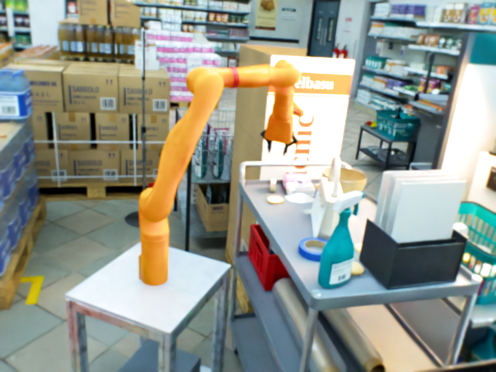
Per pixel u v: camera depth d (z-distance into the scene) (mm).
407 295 1208
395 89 7283
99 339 2162
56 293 2474
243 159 2371
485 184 1939
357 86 9945
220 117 7018
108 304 1378
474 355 1893
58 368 1971
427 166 2254
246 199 1763
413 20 7309
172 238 3177
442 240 1268
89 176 3602
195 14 11489
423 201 1213
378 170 5083
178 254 1695
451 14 6332
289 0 12351
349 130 6891
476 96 1940
